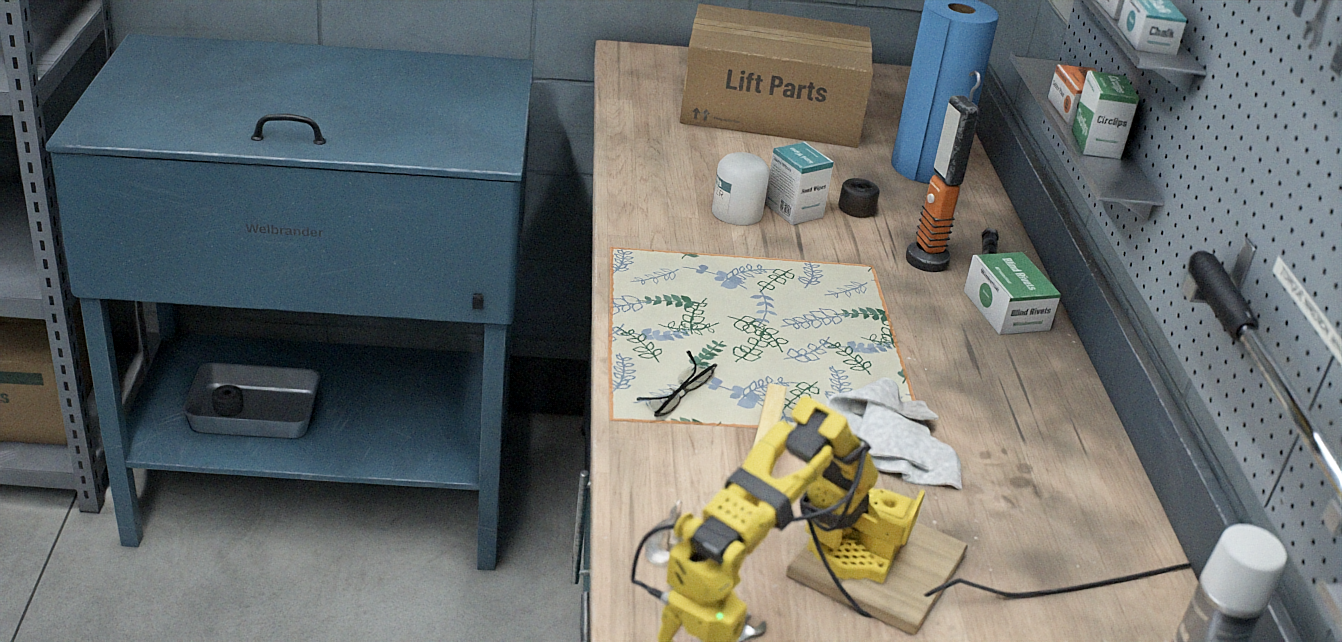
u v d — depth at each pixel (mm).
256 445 2538
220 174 2122
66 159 2096
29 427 2617
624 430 1589
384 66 2425
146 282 2228
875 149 2277
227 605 2482
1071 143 1709
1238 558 1184
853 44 2282
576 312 2915
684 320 1791
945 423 1663
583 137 2685
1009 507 1542
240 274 2227
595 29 2560
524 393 3030
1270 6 1366
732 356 1733
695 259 1921
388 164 2124
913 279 1939
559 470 2902
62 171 2107
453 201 2166
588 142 2692
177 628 2421
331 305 2267
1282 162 1331
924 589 1394
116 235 2176
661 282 1862
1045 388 1746
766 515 1188
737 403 1652
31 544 2547
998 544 1488
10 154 2653
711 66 2220
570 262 2845
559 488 2854
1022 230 2095
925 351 1789
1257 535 1211
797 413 1256
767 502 1202
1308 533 1240
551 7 2532
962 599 1411
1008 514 1531
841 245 1998
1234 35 1442
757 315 1818
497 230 2198
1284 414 1300
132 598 2467
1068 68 1787
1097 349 1789
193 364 2722
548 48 2578
